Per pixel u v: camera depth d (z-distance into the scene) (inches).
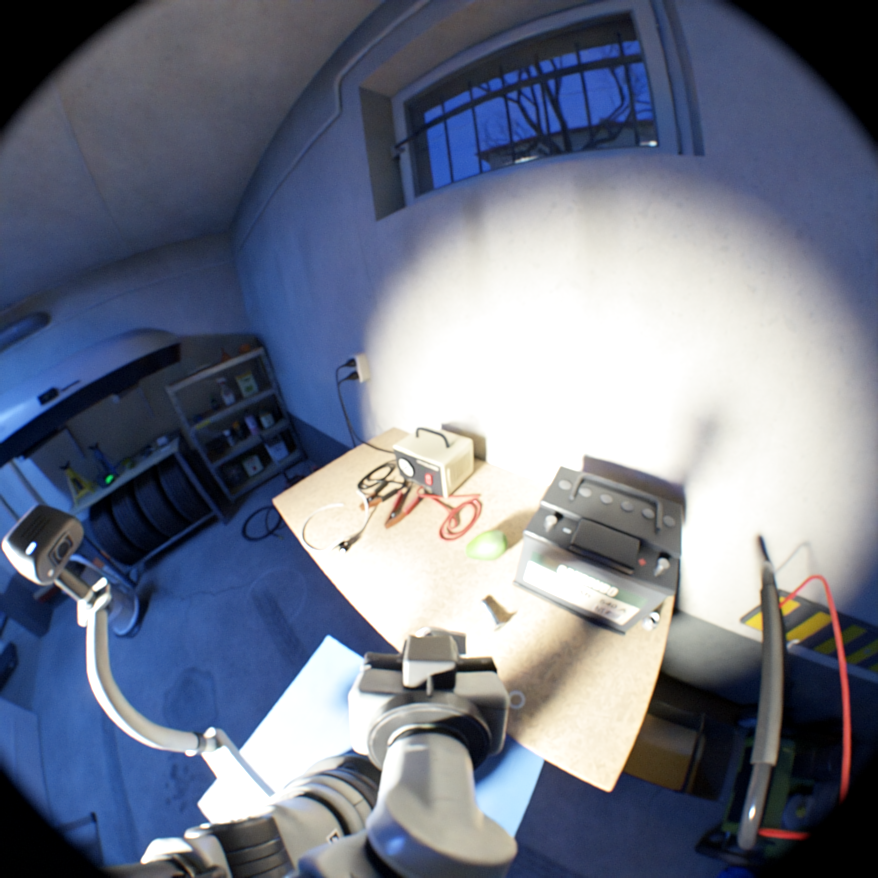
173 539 57.78
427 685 4.62
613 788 14.60
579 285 15.79
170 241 43.64
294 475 90.52
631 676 10.62
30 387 16.93
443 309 25.13
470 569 20.03
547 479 27.06
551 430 23.95
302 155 23.19
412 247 23.13
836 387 5.28
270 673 34.77
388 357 34.94
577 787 16.48
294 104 17.71
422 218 20.46
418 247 22.71
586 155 11.66
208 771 16.16
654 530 12.13
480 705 4.16
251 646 38.98
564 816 13.24
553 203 13.34
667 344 13.54
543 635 14.57
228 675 32.81
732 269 8.09
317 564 57.52
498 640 14.86
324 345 45.68
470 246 19.47
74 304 28.61
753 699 13.26
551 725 9.59
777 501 10.57
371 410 45.21
